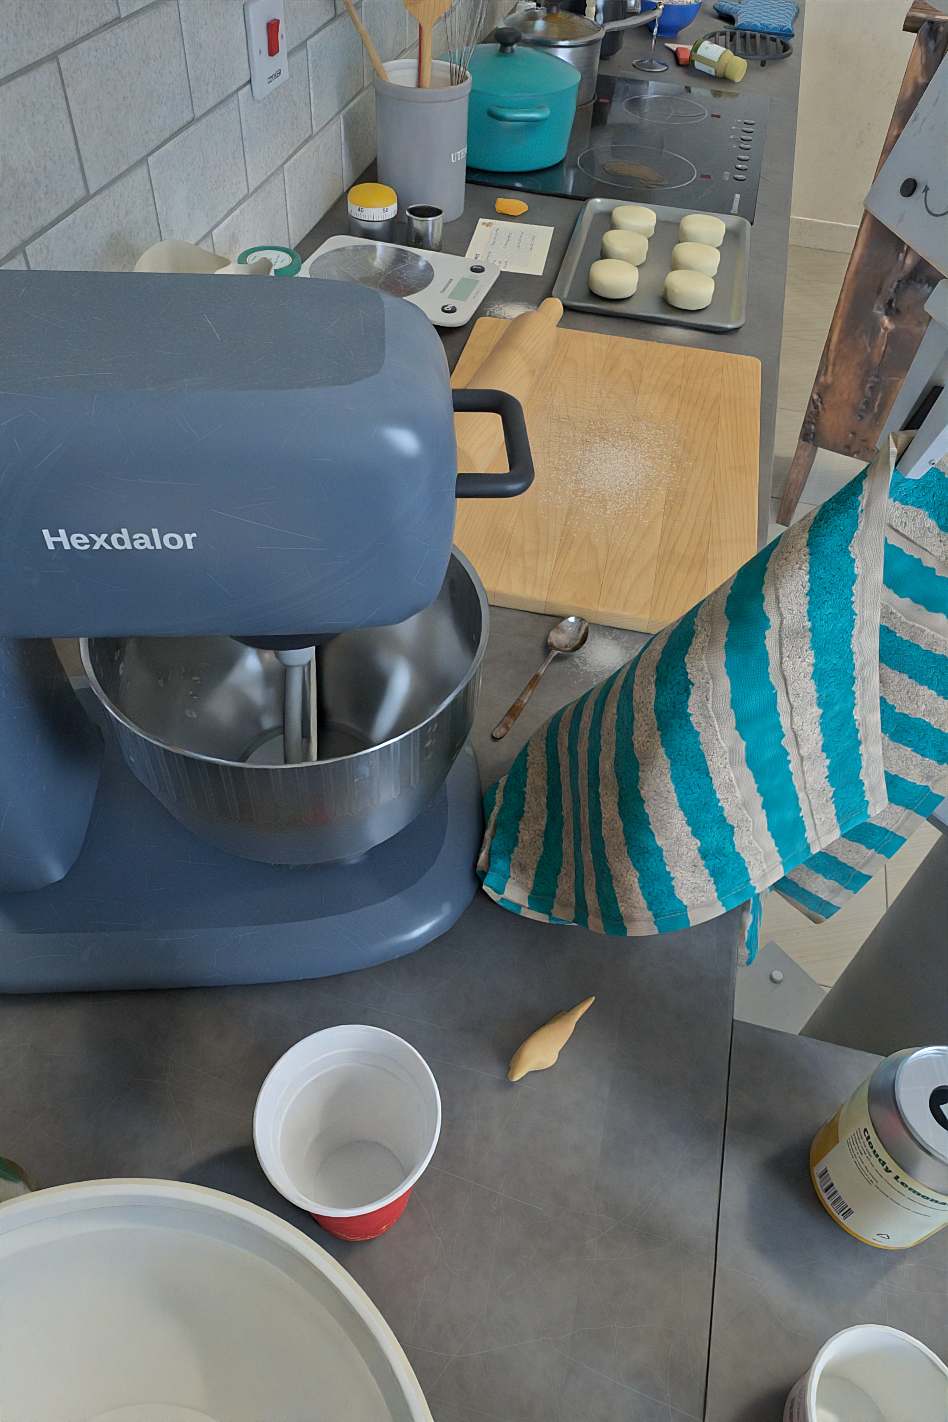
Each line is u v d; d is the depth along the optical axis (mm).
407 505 386
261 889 566
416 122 1202
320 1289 373
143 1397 418
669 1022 564
